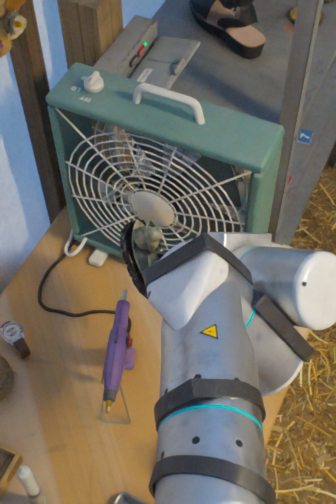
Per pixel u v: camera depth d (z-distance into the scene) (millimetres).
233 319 731
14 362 1328
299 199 2153
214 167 1206
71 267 1461
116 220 1355
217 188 1225
